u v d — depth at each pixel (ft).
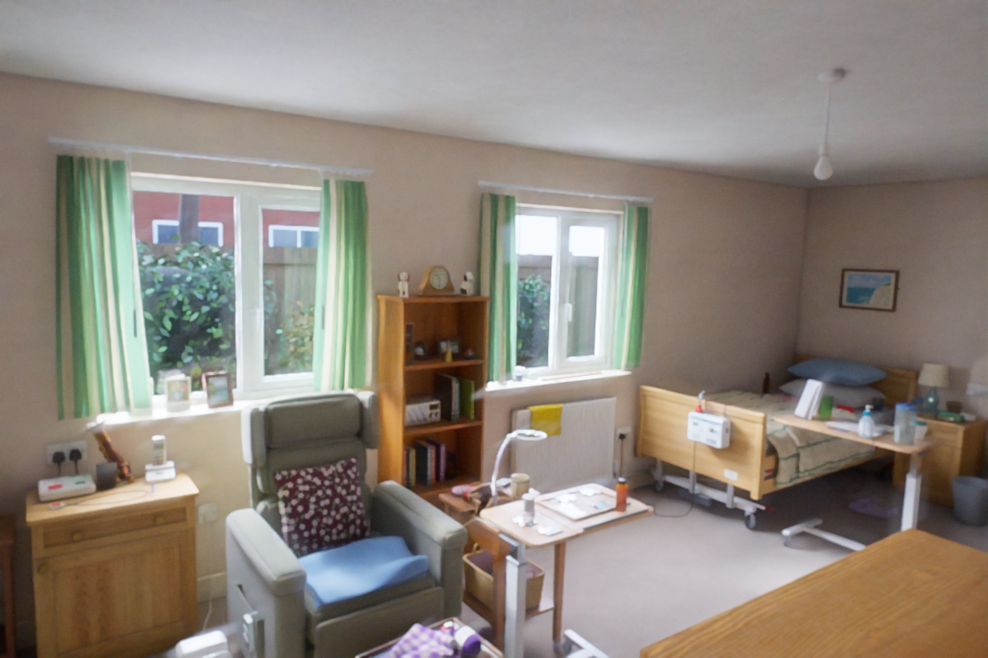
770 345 19.326
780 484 13.818
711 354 17.765
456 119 10.859
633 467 16.439
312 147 10.999
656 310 16.317
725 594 11.393
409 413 11.748
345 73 8.193
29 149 8.825
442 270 11.851
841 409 15.921
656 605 10.973
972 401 16.412
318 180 11.116
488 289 12.866
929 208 17.008
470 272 13.059
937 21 5.903
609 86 8.478
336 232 11.115
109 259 9.224
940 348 16.938
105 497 8.968
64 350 9.038
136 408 9.754
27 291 8.976
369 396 10.127
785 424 14.493
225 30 6.678
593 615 10.616
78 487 8.942
